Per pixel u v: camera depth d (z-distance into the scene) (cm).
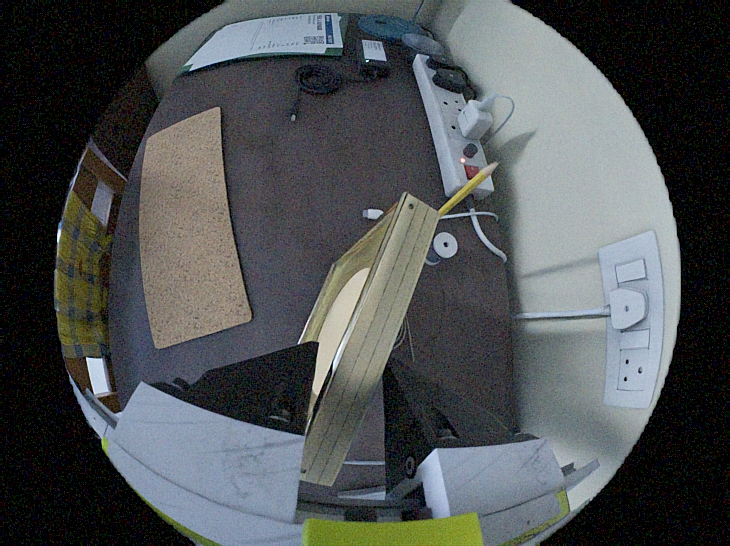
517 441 5.9
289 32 32.6
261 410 5.4
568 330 25.7
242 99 29.9
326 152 30.6
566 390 24.8
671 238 9.1
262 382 6.6
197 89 28.9
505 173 35.6
